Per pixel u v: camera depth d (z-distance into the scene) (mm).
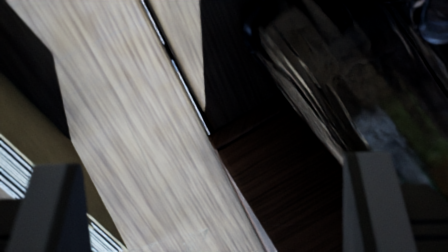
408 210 160
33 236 151
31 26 527
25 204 158
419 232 155
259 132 642
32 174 166
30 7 518
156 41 574
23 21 522
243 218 734
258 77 634
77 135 598
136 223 682
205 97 625
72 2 528
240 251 762
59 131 584
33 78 552
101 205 563
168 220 695
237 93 636
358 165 164
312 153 627
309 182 618
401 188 166
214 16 581
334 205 607
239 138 645
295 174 622
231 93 633
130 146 625
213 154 668
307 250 596
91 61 562
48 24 531
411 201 162
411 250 144
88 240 176
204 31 585
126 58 573
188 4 565
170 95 610
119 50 566
